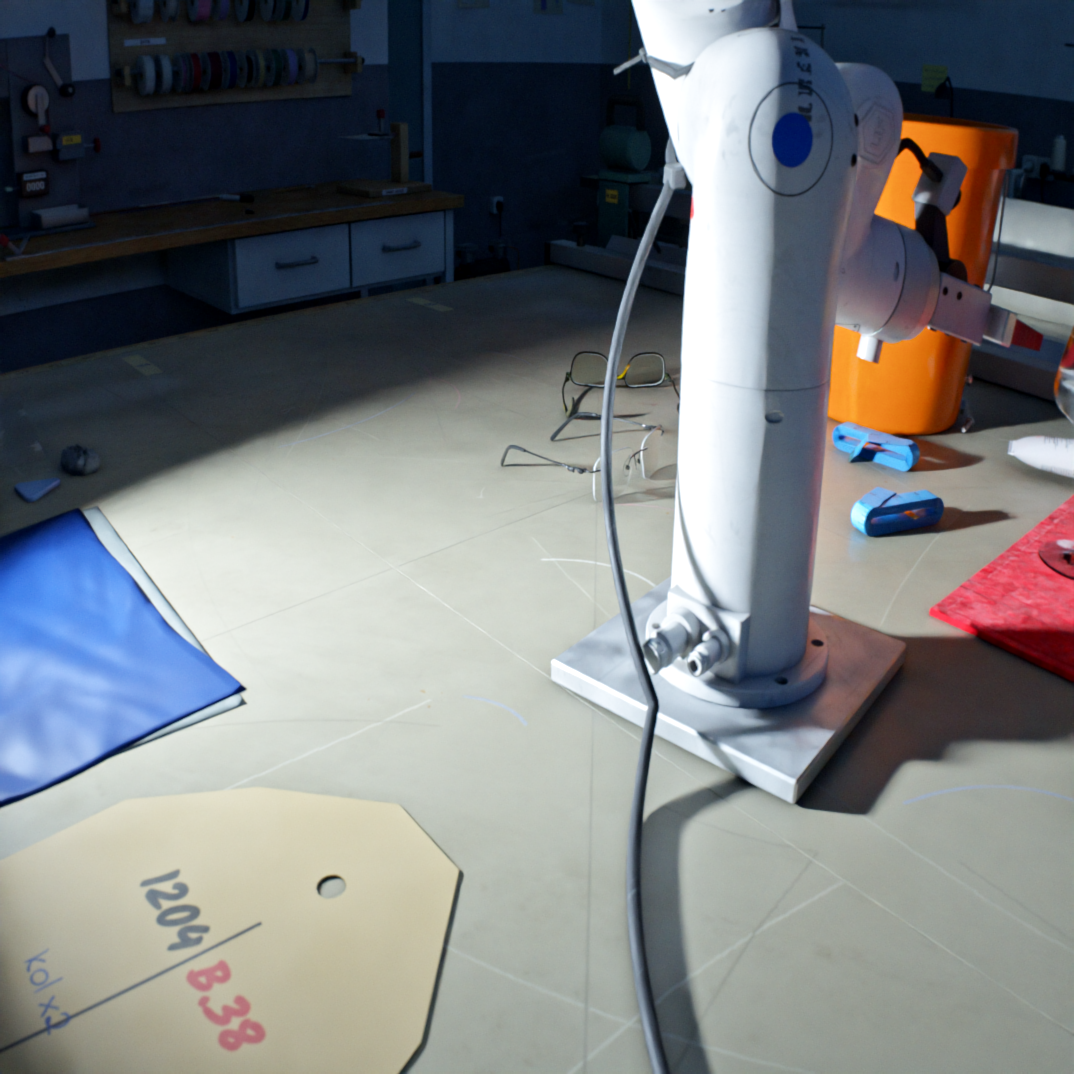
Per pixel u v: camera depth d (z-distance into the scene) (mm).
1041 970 432
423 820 535
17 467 984
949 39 3855
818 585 775
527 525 870
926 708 625
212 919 464
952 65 3868
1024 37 3603
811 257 540
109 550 817
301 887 486
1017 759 575
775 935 461
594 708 629
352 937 458
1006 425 1132
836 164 523
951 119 1150
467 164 4984
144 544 829
